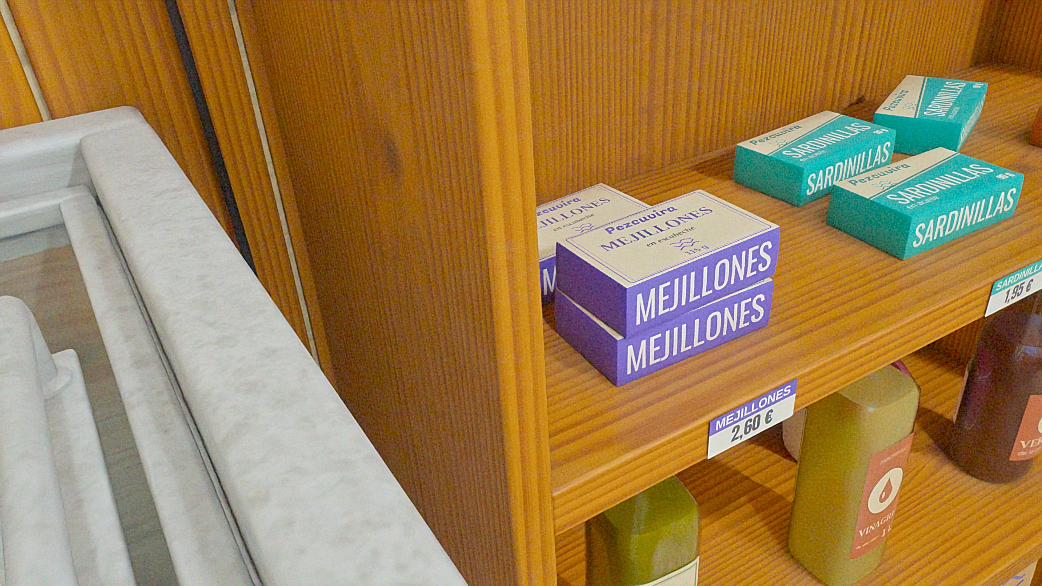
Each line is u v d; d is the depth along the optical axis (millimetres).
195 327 264
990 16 848
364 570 178
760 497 859
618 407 437
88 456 252
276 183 546
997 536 802
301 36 419
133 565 539
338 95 398
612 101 644
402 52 313
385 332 462
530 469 365
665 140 690
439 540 506
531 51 587
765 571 781
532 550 391
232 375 241
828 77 761
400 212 374
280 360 246
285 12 429
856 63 773
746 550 803
